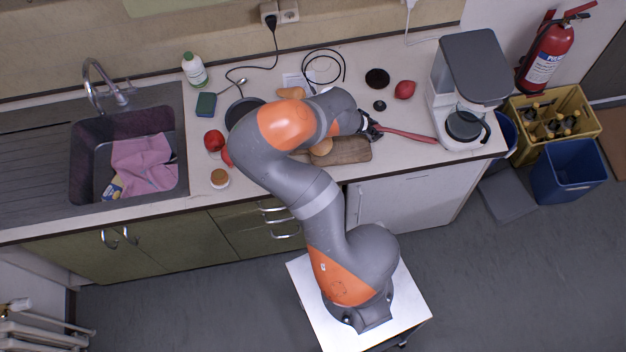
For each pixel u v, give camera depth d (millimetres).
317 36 1914
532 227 2560
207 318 2420
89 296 2484
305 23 1836
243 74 1930
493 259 2496
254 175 1193
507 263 2485
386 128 1761
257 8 1724
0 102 1903
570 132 2531
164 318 2427
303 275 1658
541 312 2378
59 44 1700
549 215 2584
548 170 2404
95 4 1575
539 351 2304
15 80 1818
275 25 1723
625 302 2383
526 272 2463
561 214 2584
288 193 1186
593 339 2317
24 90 1876
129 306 2457
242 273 2510
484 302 2408
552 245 2516
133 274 2332
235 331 2390
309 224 1206
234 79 1921
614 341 2309
